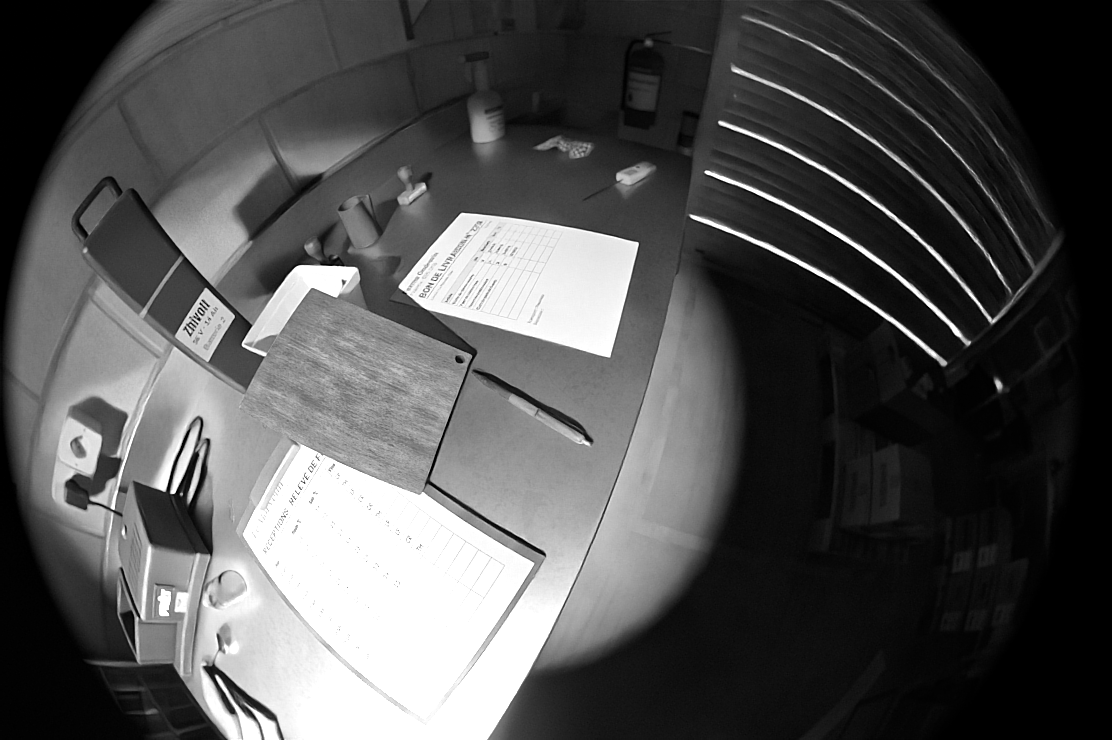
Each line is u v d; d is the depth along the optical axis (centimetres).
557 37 82.2
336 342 26.0
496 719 15.1
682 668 71.6
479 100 53.3
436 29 40.7
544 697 69.8
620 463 26.8
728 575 88.5
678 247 40.8
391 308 36.8
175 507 19.6
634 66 82.8
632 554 96.7
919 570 59.2
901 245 77.3
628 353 32.3
